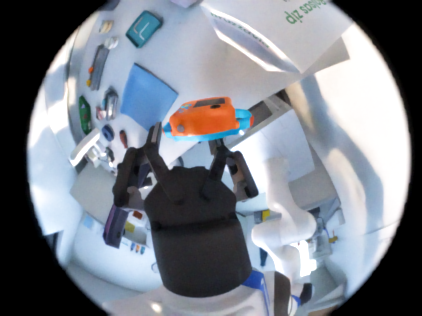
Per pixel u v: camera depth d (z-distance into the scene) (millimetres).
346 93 128
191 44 119
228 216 87
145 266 1010
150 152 92
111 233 124
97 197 428
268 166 486
